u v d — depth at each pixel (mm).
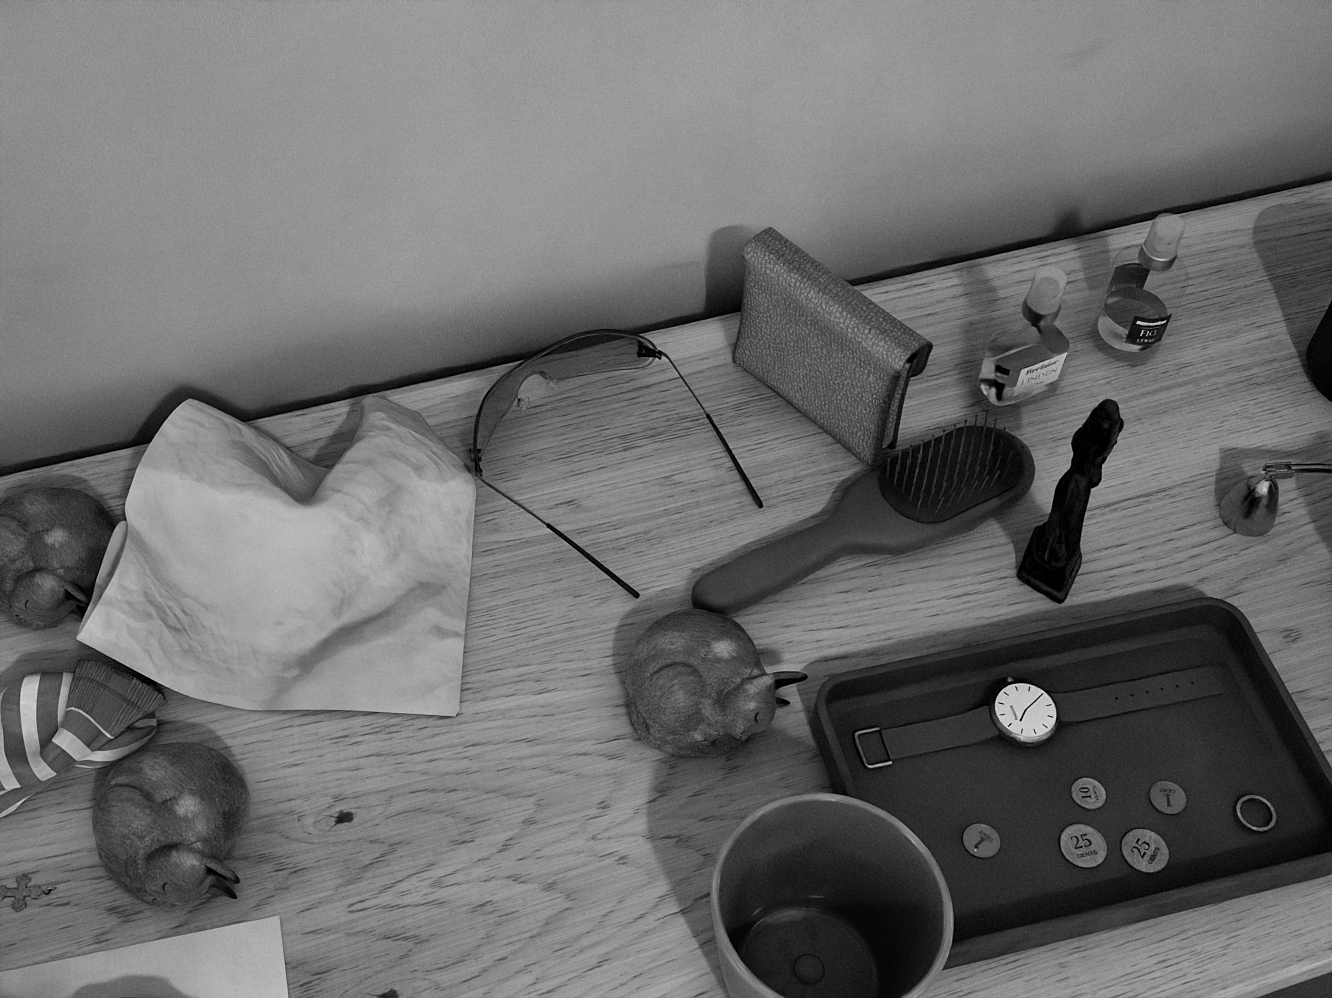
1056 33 1029
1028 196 1143
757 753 889
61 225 898
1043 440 1029
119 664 909
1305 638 947
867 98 1020
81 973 802
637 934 826
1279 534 991
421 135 929
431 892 835
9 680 900
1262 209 1164
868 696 906
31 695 850
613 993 807
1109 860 855
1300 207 1166
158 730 885
